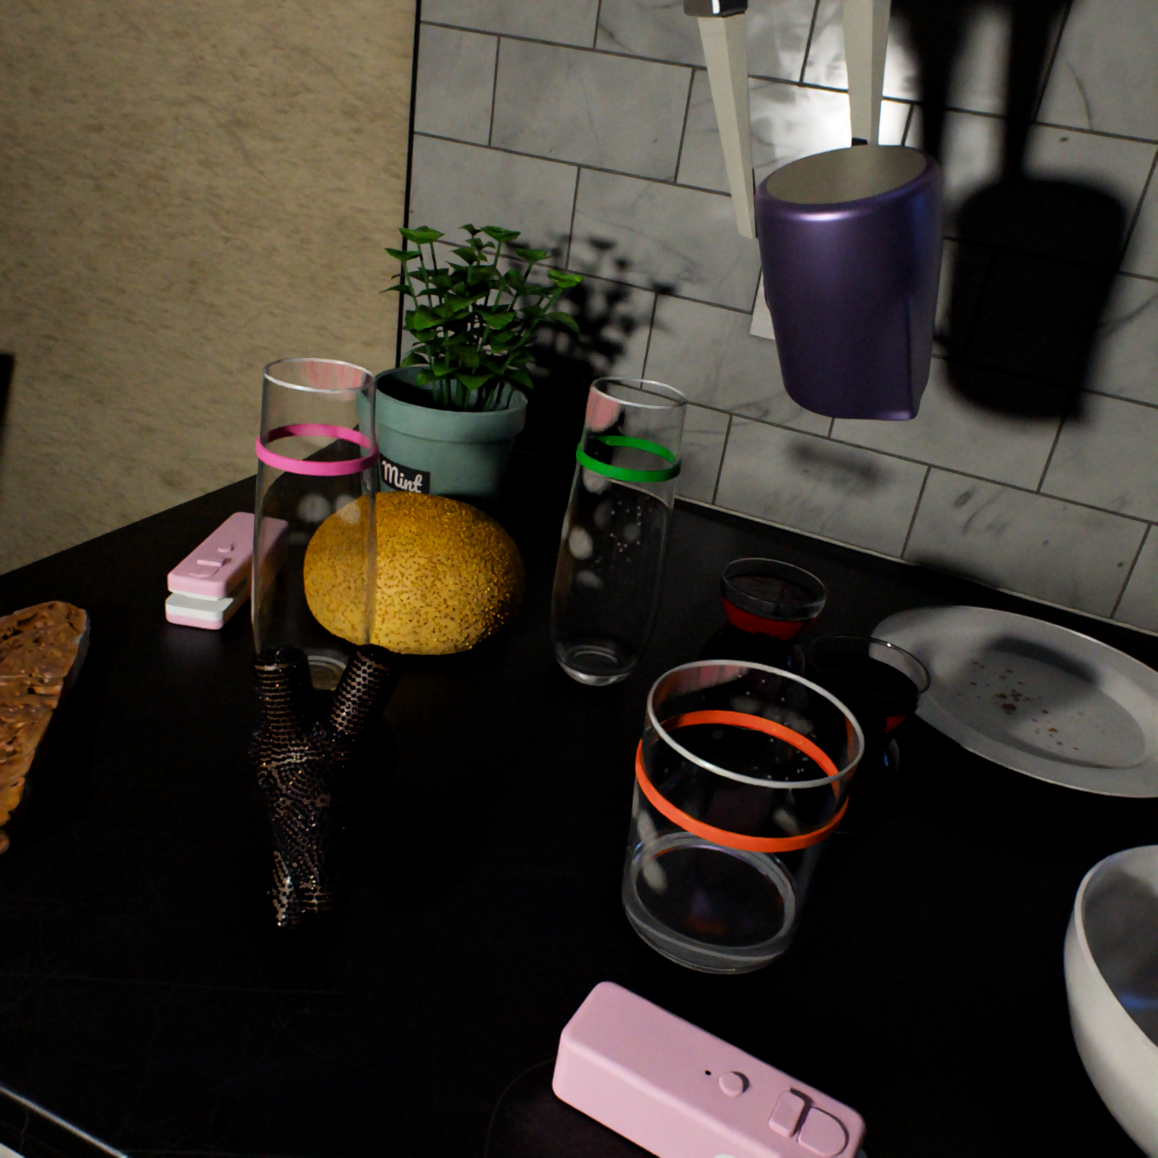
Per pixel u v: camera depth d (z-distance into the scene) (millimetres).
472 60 781
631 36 732
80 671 507
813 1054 371
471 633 564
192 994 354
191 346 991
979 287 707
